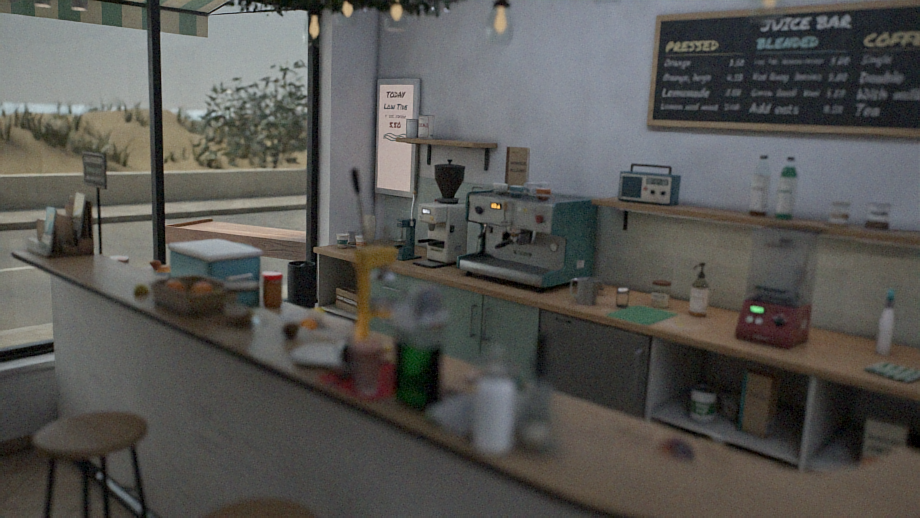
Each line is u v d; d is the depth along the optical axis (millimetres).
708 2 3494
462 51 4549
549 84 4144
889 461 1617
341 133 4934
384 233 2508
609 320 3319
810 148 3255
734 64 3415
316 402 2205
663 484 1466
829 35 3134
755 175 3268
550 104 4153
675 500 1405
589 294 3517
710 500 1411
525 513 1696
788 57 3254
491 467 1533
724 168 3522
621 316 3341
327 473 2204
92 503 3273
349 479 2134
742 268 3505
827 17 3133
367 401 1825
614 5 3825
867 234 2927
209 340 2276
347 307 4752
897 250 3060
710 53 3485
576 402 2266
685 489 1450
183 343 2735
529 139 4275
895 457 1639
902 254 3050
